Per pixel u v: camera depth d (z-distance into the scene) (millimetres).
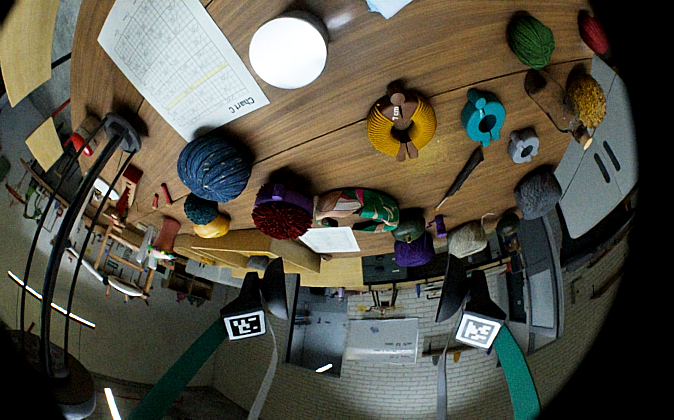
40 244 783
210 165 199
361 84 159
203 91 178
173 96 183
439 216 333
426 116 149
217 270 1747
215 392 1898
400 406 918
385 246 515
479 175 225
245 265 789
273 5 109
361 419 980
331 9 109
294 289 2906
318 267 626
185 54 142
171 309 2400
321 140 222
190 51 140
